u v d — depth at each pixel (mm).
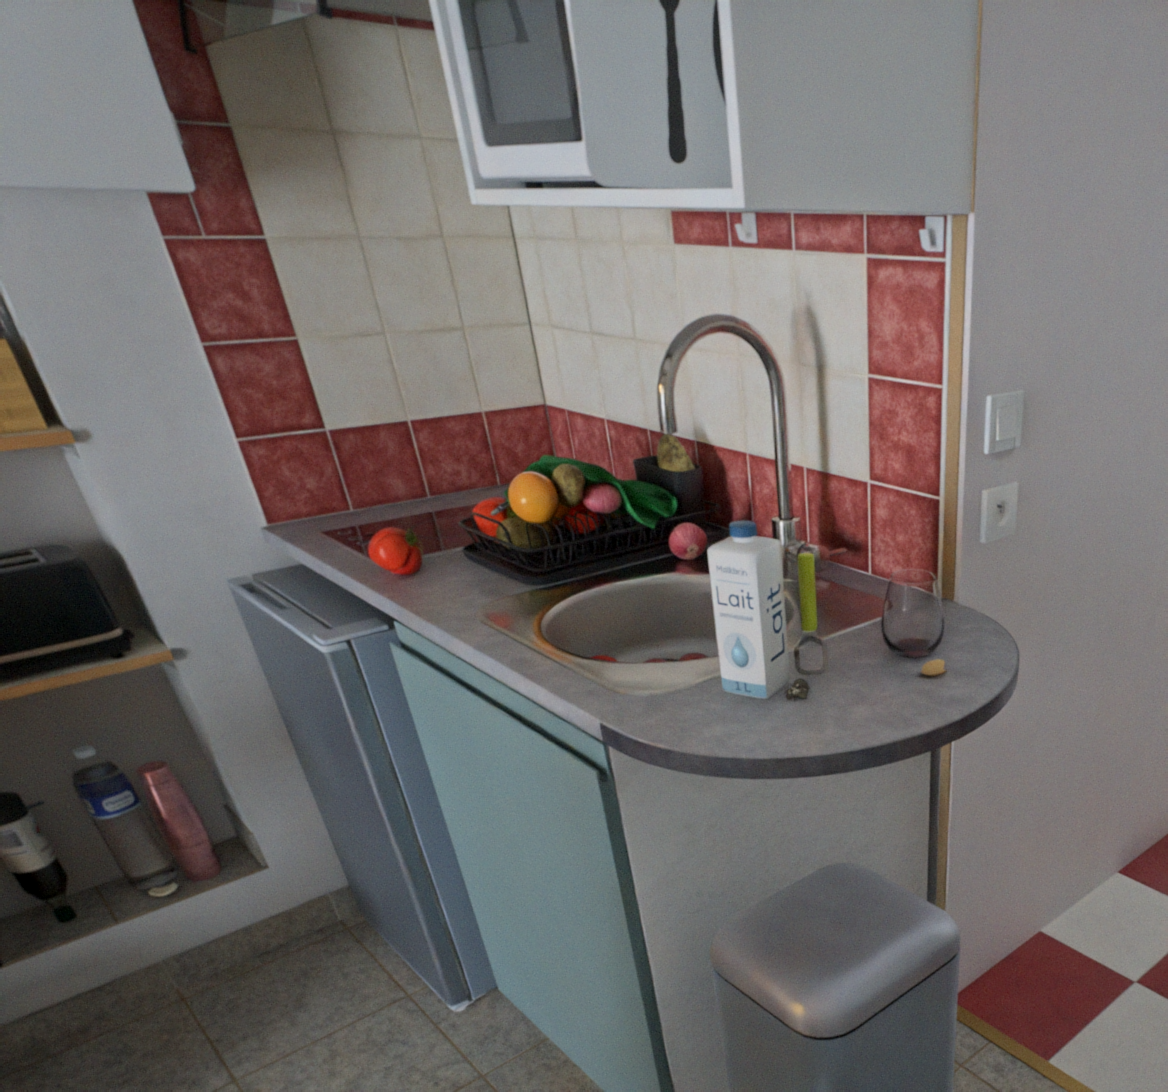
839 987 1169
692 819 1341
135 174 1439
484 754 1442
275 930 2156
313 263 1743
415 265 1860
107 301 1569
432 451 2013
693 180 1089
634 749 1142
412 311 1887
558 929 1540
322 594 1736
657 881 1337
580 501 1635
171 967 2026
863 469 1564
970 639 1415
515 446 2134
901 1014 1248
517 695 1304
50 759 1890
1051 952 2202
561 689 1245
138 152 1433
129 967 1977
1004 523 1539
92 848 1999
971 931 2017
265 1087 1829
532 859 1488
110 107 1394
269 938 2153
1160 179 1508
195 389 1695
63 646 1695
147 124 1428
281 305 1732
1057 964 2167
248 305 1698
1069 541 1716
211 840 2160
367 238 1788
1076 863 2272
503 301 2001
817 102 1033
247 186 1635
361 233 1778
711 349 1696
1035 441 1533
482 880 1720
